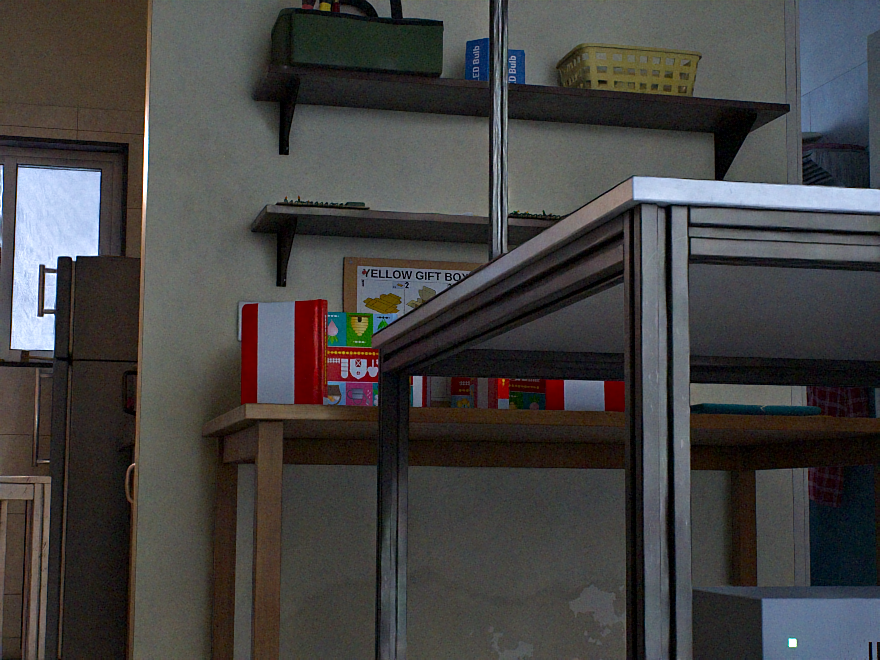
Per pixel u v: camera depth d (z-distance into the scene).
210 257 3.445
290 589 3.409
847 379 2.697
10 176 6.170
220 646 3.270
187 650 3.341
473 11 3.662
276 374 2.891
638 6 3.768
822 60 5.749
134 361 5.506
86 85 6.162
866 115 5.414
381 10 3.606
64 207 6.266
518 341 2.444
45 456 5.966
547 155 3.668
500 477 3.555
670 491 1.312
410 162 3.583
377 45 3.311
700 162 3.764
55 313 5.460
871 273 1.718
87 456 5.425
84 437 5.430
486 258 3.603
